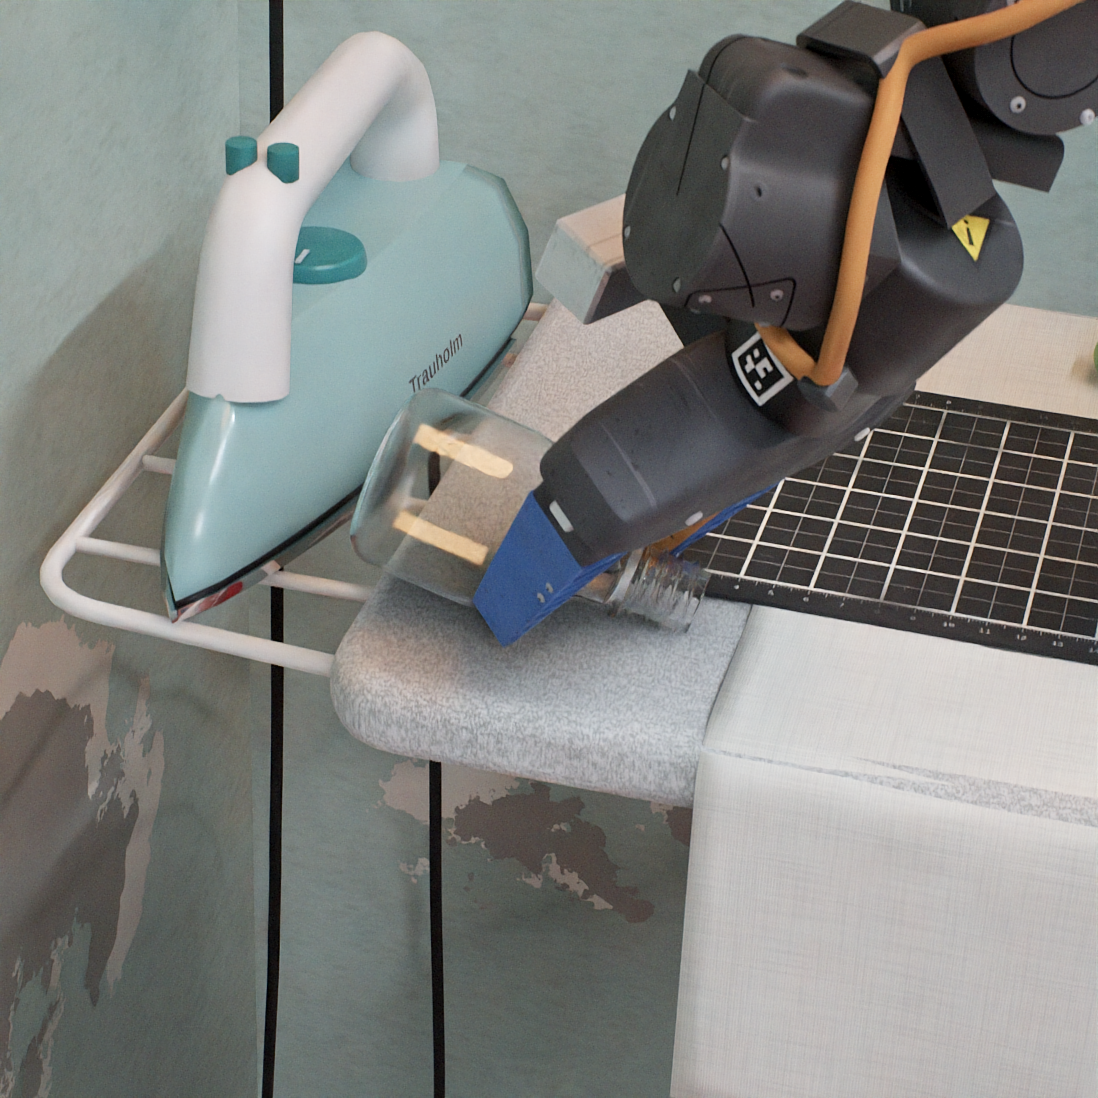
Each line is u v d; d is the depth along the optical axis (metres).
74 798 1.299
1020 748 0.917
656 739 0.920
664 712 0.929
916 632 0.976
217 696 1.486
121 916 1.391
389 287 1.086
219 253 0.994
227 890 1.561
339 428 1.050
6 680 1.196
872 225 0.757
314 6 1.331
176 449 1.359
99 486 1.267
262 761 1.563
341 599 1.495
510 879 1.559
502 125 1.336
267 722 1.549
